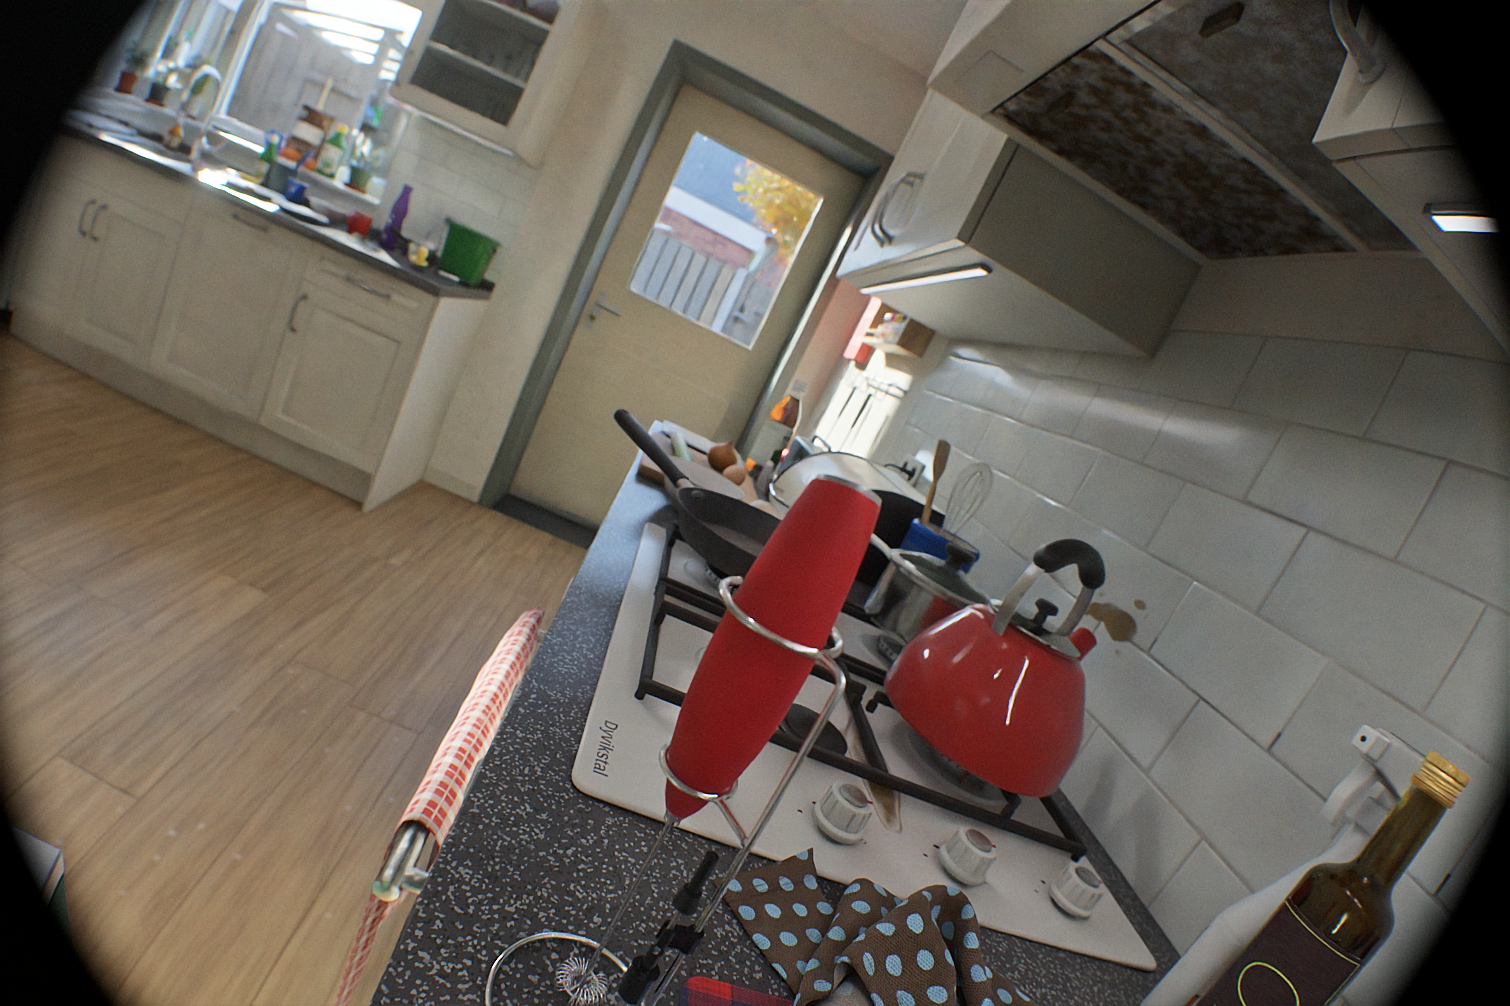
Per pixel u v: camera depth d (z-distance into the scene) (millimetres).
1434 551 501
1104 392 1068
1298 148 570
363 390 2454
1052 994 450
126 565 1652
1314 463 653
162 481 2074
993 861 520
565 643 593
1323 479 636
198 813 1178
